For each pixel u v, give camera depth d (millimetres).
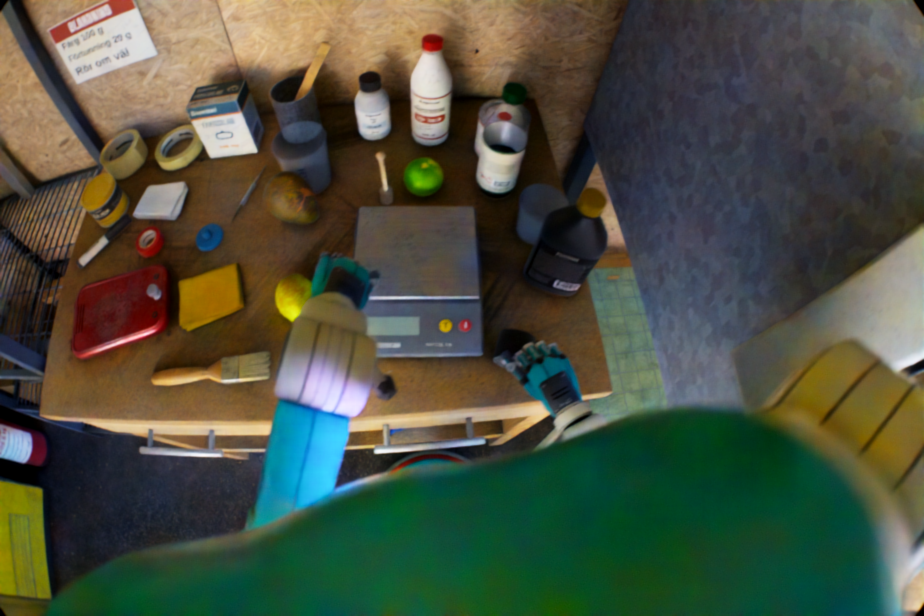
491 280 629
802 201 340
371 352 275
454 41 670
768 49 333
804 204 338
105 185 584
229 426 584
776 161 368
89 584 51
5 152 582
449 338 566
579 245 505
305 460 257
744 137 411
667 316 633
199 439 991
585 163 926
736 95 407
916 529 56
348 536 58
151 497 1206
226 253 619
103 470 1212
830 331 238
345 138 727
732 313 475
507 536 54
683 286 583
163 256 609
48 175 710
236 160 697
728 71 409
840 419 92
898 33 164
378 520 62
